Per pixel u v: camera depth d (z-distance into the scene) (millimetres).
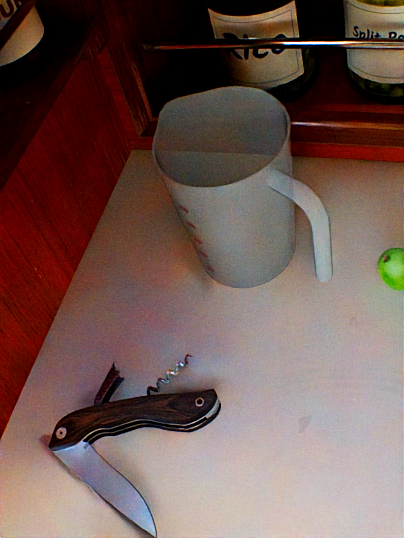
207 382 414
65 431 395
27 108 337
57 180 462
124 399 399
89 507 382
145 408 392
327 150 501
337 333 413
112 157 537
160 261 486
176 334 443
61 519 381
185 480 378
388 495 344
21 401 440
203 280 465
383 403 376
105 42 397
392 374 386
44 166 445
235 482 370
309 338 415
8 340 424
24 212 428
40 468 405
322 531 341
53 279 470
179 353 433
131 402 397
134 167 558
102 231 520
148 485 382
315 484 358
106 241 512
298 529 345
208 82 585
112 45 465
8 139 324
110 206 536
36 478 402
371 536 333
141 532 365
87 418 397
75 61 362
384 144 460
